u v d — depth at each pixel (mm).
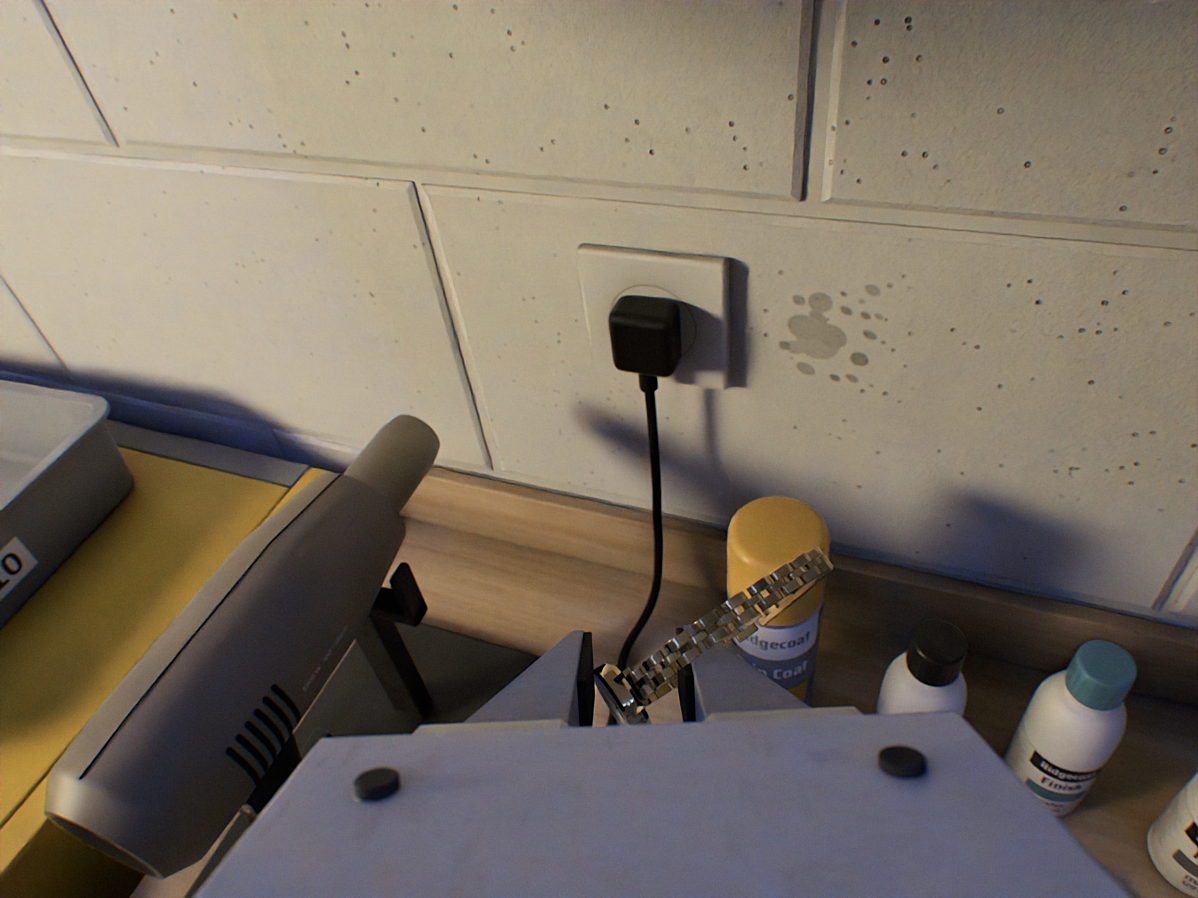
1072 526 462
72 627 574
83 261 628
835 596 555
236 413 699
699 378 473
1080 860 88
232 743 340
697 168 395
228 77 459
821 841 93
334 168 481
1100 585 484
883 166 363
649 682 183
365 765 117
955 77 329
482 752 119
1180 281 352
